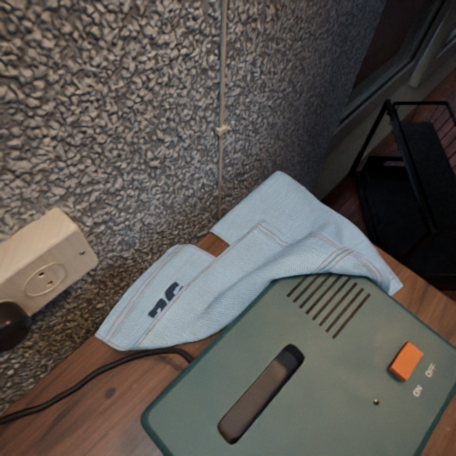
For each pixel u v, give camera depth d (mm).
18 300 306
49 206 308
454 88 1528
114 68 271
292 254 382
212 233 464
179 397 313
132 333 391
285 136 607
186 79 337
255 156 562
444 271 1053
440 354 345
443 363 341
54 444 339
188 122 381
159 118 343
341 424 310
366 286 377
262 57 409
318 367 332
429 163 948
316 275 380
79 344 505
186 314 402
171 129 365
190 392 316
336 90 657
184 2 284
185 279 426
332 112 713
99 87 271
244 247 451
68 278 340
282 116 548
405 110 1437
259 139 537
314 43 484
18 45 213
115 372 373
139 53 280
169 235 507
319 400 318
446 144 1353
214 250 451
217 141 446
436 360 342
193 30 307
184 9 287
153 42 283
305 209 489
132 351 384
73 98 260
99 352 382
